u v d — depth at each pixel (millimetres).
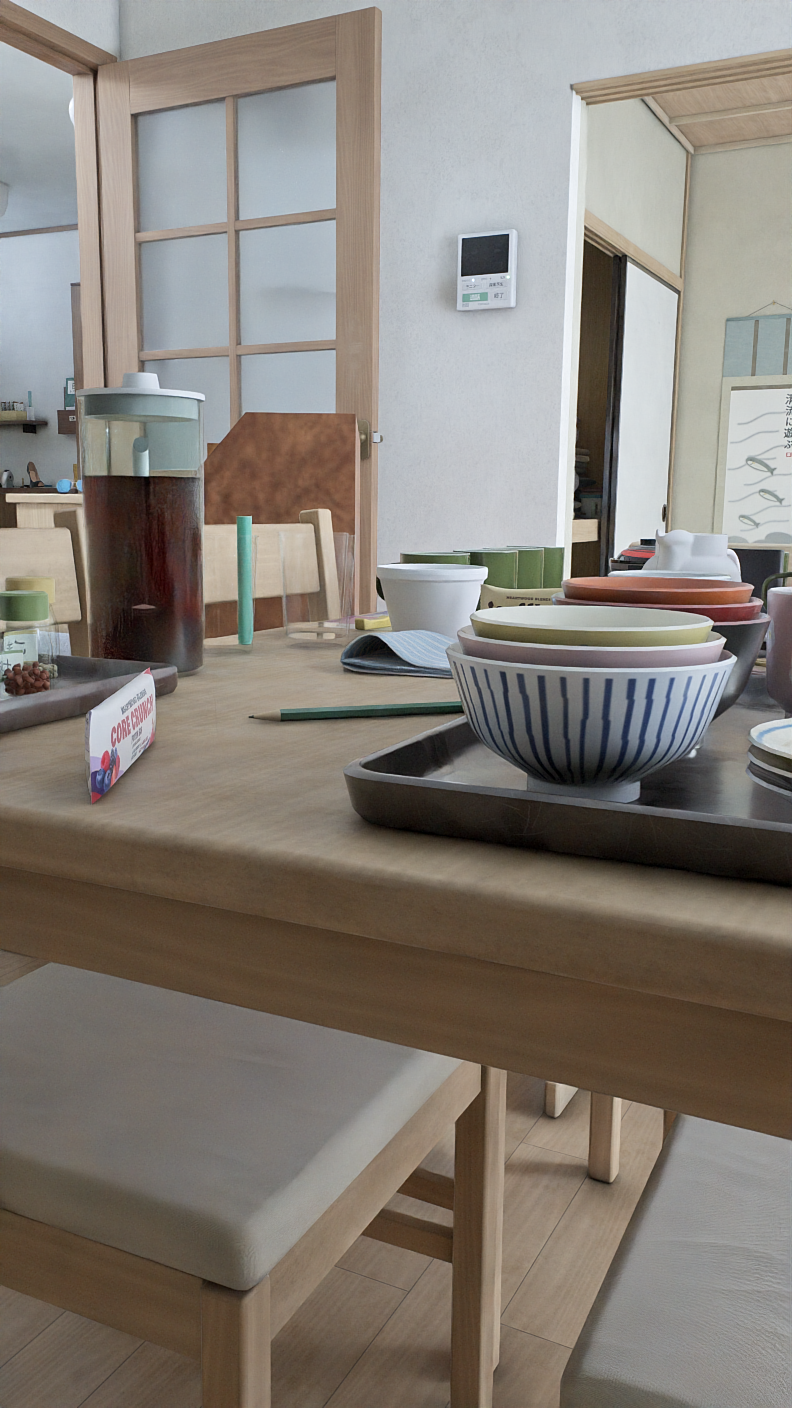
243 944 560
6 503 7393
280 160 3239
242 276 3351
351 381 3211
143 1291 754
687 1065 468
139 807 547
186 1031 970
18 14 3195
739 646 627
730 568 1025
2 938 633
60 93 4999
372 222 3114
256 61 3214
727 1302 650
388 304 3280
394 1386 1214
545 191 3038
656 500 5699
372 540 3258
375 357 3183
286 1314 775
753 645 637
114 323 3575
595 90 2966
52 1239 783
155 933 584
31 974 1084
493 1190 1114
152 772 618
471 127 3102
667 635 499
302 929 543
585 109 3064
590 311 5972
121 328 3565
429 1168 1606
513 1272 1393
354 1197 855
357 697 866
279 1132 817
